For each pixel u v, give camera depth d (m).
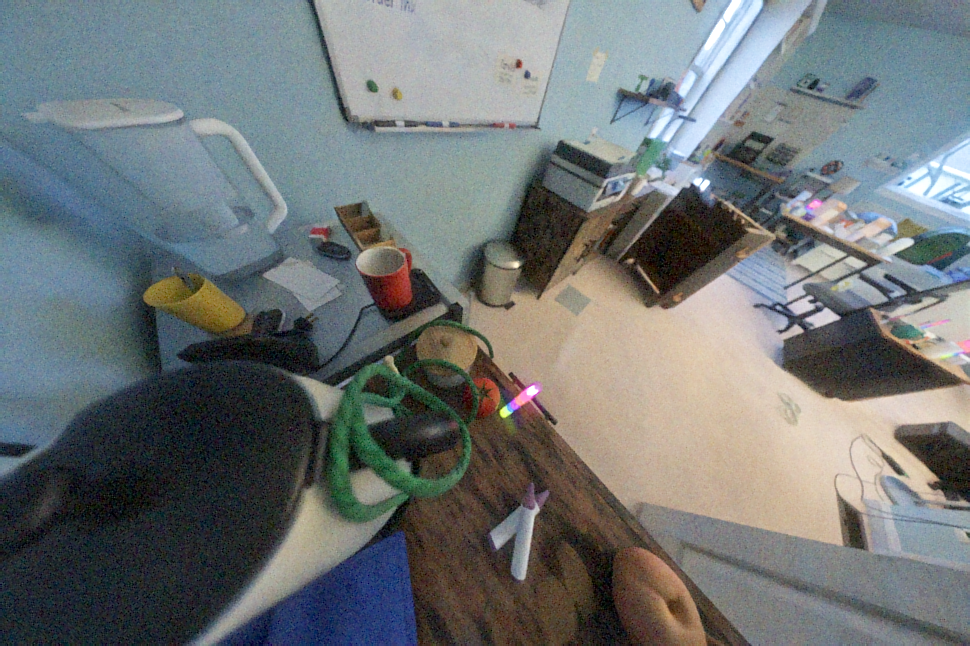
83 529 0.065
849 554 0.462
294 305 0.388
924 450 1.428
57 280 0.265
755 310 2.240
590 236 1.425
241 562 0.071
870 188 3.001
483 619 0.203
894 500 1.218
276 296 0.392
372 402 0.159
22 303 0.222
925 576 0.377
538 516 0.258
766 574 0.542
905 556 0.972
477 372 0.355
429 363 0.260
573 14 0.752
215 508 0.075
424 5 0.496
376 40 0.486
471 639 0.195
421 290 0.439
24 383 0.193
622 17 0.894
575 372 1.367
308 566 0.105
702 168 3.028
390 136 0.648
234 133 0.322
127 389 0.092
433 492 0.116
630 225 2.016
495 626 0.202
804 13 1.871
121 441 0.079
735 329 1.968
